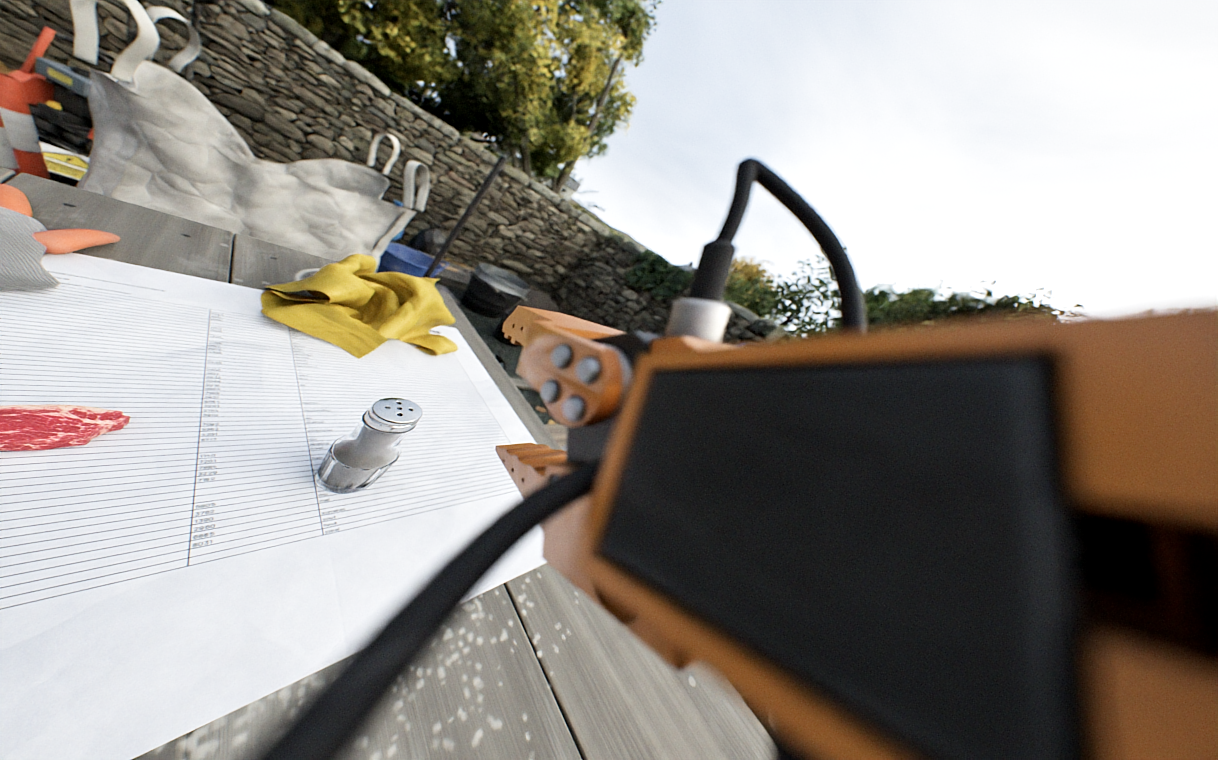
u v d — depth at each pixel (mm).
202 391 268
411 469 309
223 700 154
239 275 412
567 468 69
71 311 266
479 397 462
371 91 2723
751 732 271
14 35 2101
